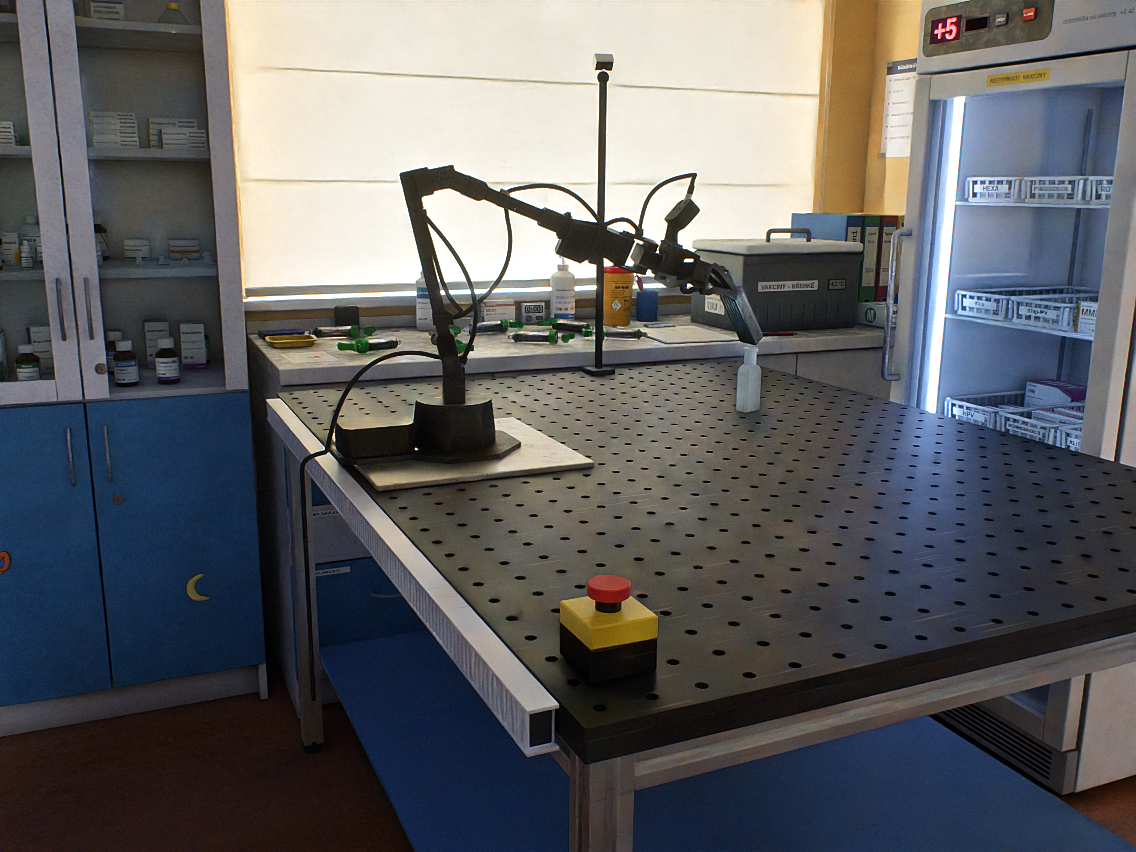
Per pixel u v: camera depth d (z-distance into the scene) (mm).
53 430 2248
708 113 3188
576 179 3062
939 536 1317
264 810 2127
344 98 2754
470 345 1642
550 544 1275
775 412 2038
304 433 1846
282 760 2312
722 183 3259
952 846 1651
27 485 2251
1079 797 2198
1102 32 1893
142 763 2296
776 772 1856
